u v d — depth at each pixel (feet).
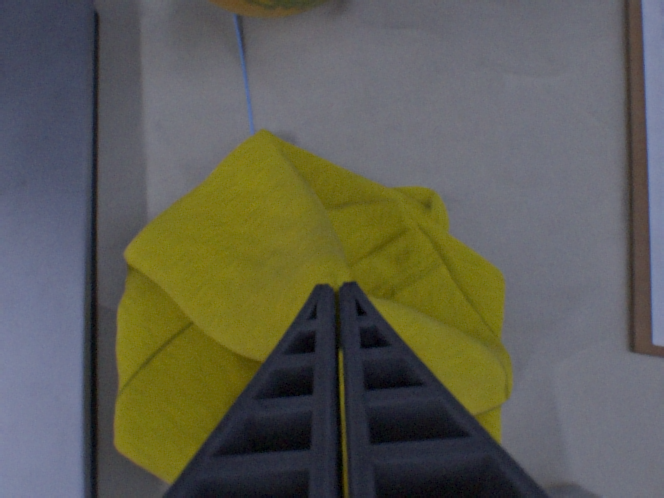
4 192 0.799
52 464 0.669
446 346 0.533
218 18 0.986
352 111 0.914
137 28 0.981
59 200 0.793
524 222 0.841
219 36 0.972
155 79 0.943
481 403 0.633
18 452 0.674
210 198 0.807
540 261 0.819
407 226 0.778
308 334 0.354
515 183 0.864
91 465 0.707
